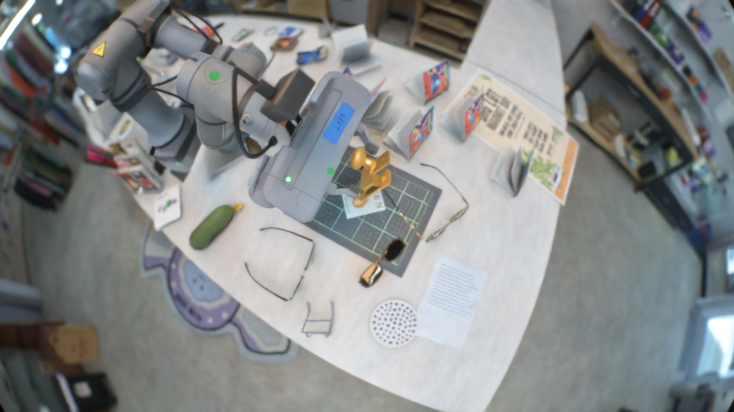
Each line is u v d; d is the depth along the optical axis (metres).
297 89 0.180
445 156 0.555
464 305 0.447
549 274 1.291
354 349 0.425
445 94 0.620
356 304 0.454
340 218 0.507
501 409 1.020
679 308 0.983
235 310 1.249
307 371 1.153
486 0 1.231
